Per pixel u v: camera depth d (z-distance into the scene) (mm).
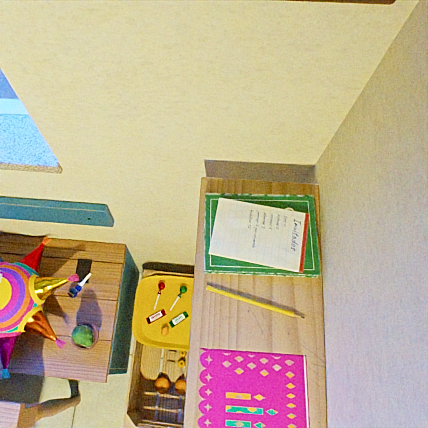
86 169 878
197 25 480
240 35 488
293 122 641
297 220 670
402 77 442
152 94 610
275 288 659
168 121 673
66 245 1412
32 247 1416
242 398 604
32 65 578
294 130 662
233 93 589
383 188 470
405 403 386
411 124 416
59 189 1001
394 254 432
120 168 855
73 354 1281
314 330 633
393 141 453
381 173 478
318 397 599
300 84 558
